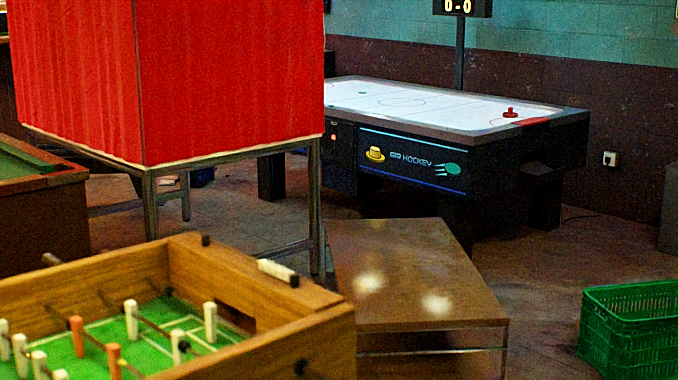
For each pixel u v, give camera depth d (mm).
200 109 3726
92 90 3816
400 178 4739
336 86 6085
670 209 4769
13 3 4326
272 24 3908
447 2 5653
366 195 6032
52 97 4184
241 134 3916
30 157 3850
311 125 4214
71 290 2225
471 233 4643
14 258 3497
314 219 4394
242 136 3924
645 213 5357
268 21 3885
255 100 3934
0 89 6915
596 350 3473
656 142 5206
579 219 5470
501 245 4979
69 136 4108
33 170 3769
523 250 4893
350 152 5009
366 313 2989
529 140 4626
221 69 3765
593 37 5399
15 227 3472
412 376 3098
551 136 4772
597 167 5561
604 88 5409
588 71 5474
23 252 3519
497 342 3724
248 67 3859
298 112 4135
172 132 3647
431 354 3270
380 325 2913
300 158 7148
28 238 3521
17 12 4304
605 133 5466
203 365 1676
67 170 3610
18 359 1957
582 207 5710
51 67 4102
